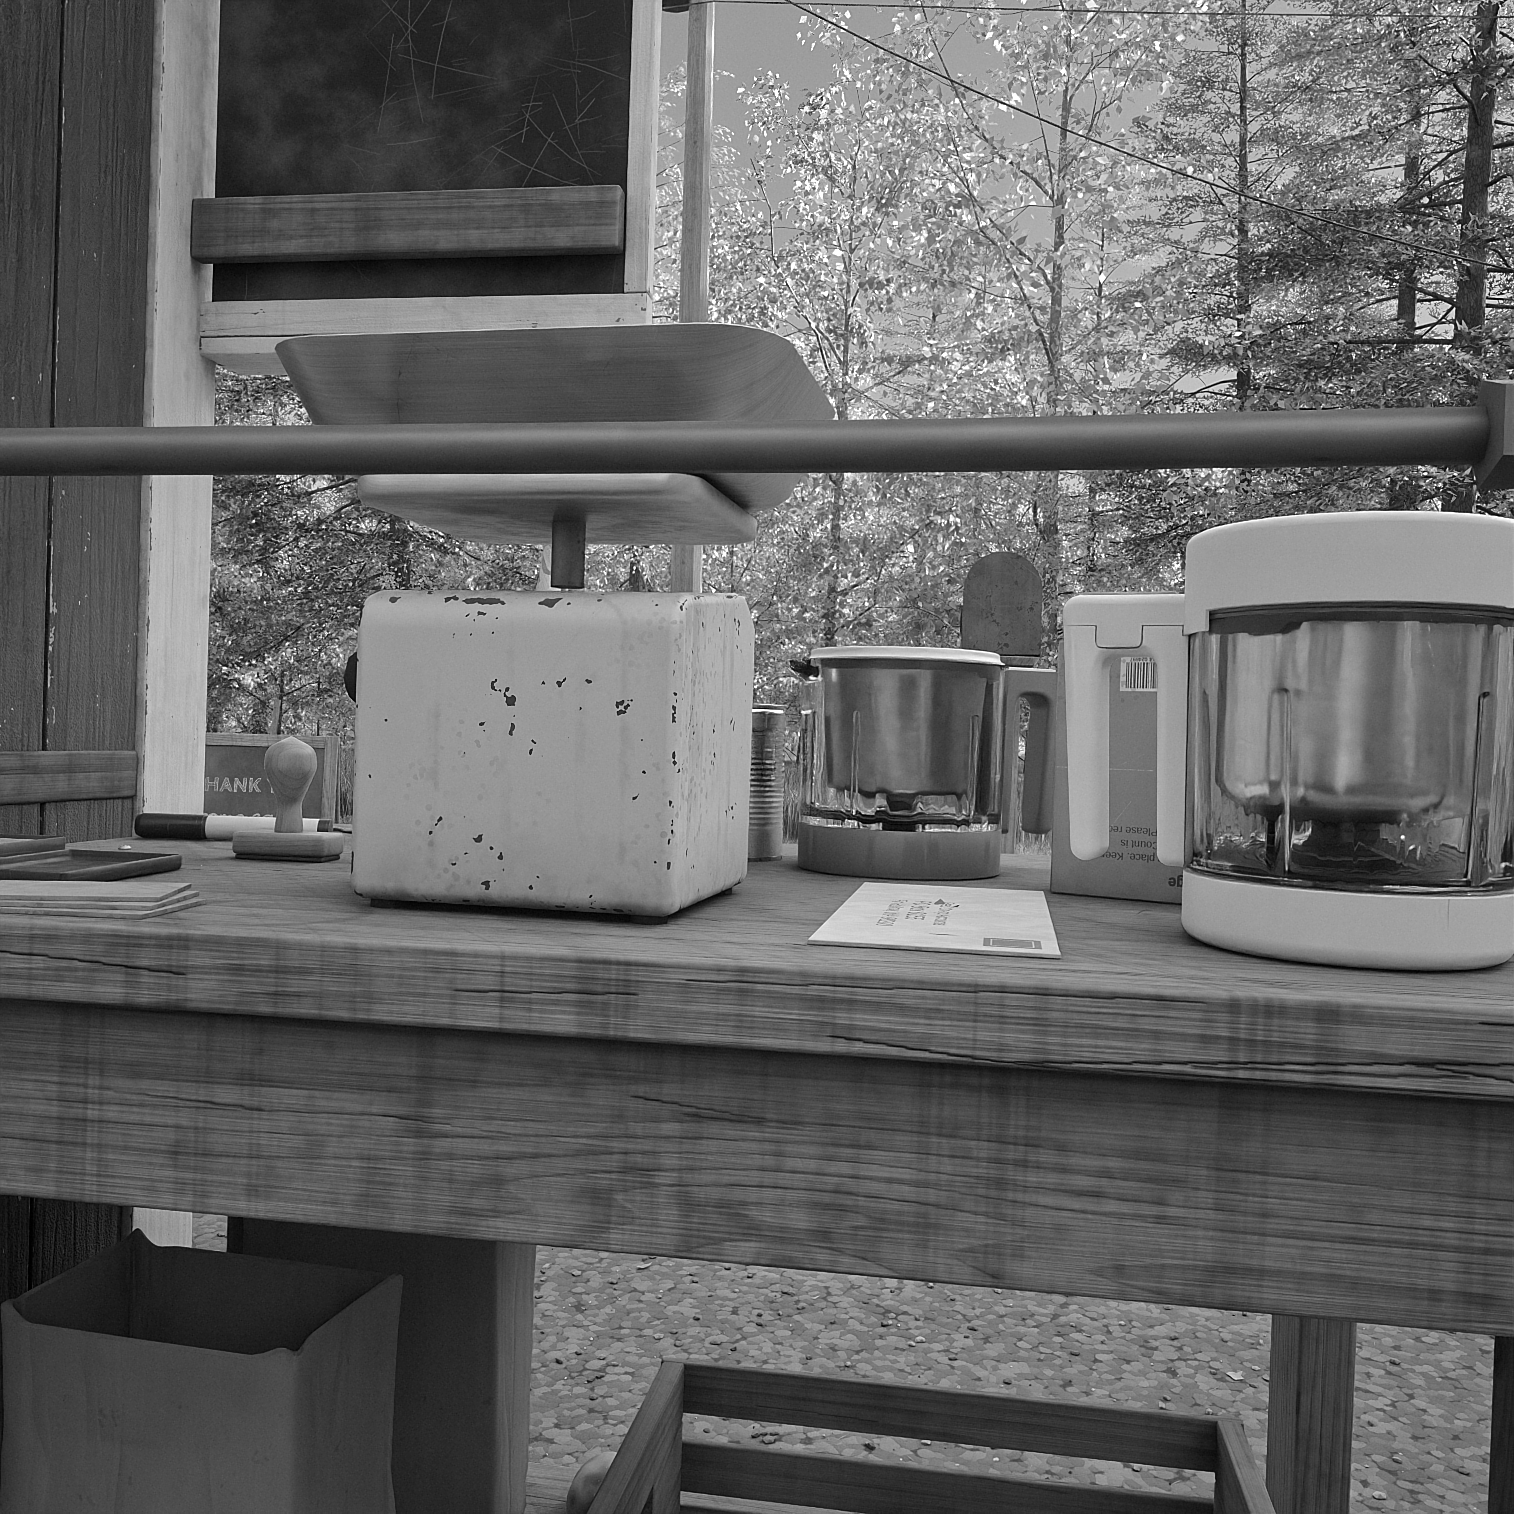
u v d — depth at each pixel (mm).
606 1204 554
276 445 82
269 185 1147
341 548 24973
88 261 1020
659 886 612
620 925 616
